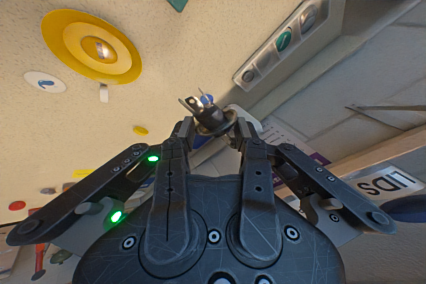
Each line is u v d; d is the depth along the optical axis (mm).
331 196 53
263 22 260
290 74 424
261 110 472
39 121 260
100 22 171
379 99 314
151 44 223
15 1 145
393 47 316
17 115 237
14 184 378
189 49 251
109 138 366
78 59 203
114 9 176
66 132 301
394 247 260
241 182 57
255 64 336
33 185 412
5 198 414
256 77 375
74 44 188
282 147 75
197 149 635
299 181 67
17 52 176
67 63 189
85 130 316
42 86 213
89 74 213
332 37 359
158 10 192
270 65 355
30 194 444
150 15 194
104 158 430
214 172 607
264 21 259
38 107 239
